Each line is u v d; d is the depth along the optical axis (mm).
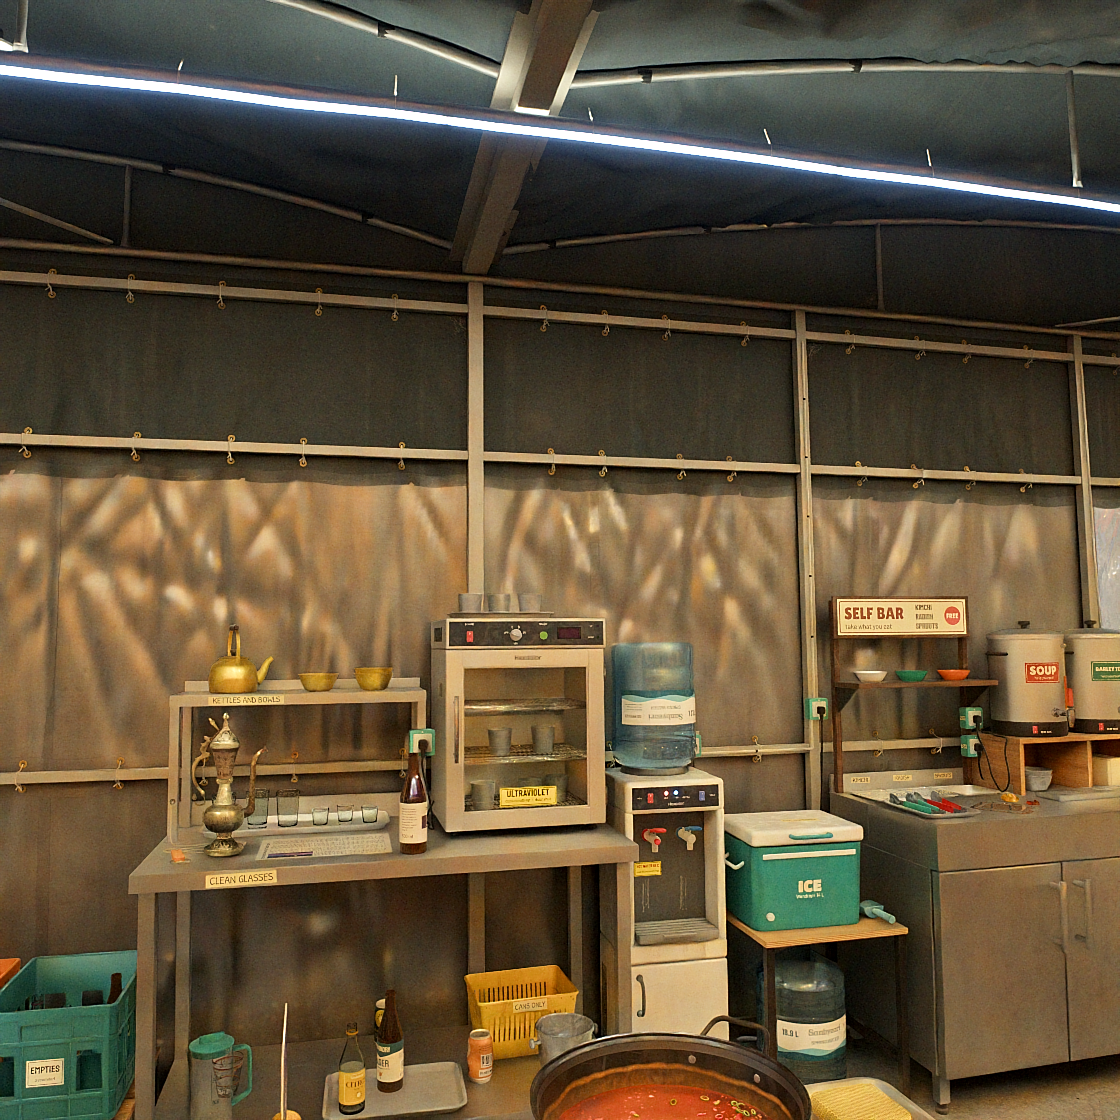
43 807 2636
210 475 2830
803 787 3197
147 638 2762
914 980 2657
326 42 2110
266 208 2936
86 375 2771
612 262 3205
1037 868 2635
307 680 2597
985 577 3468
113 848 2673
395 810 2784
